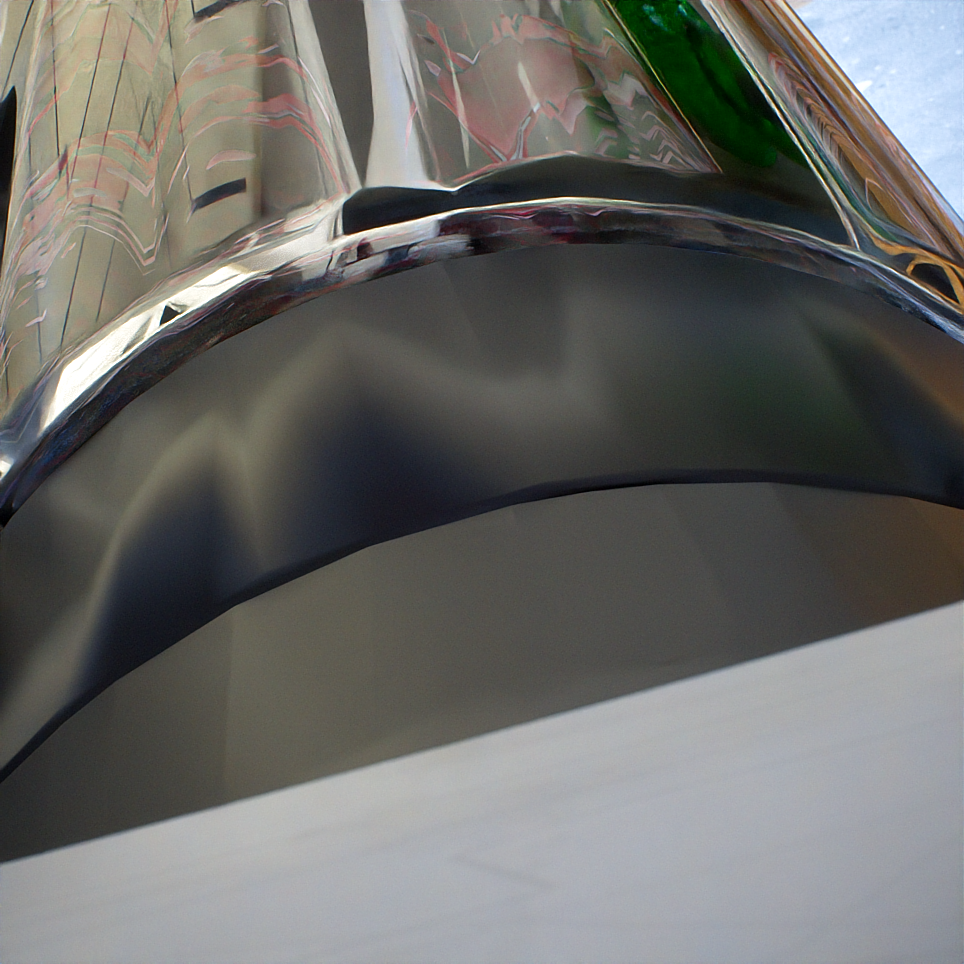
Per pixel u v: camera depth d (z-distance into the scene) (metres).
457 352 0.097
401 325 0.101
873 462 0.089
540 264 0.104
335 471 0.092
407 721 0.075
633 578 0.080
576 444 0.089
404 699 0.076
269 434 0.096
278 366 0.102
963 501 0.088
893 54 2.874
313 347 0.102
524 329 0.099
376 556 0.085
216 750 0.078
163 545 0.093
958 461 0.092
